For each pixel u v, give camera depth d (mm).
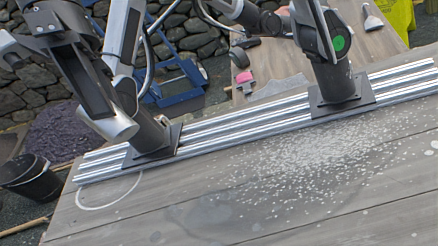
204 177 735
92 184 826
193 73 2625
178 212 692
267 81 1223
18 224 2383
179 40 3036
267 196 655
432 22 2556
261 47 1389
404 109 701
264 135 755
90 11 2748
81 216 764
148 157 784
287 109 767
